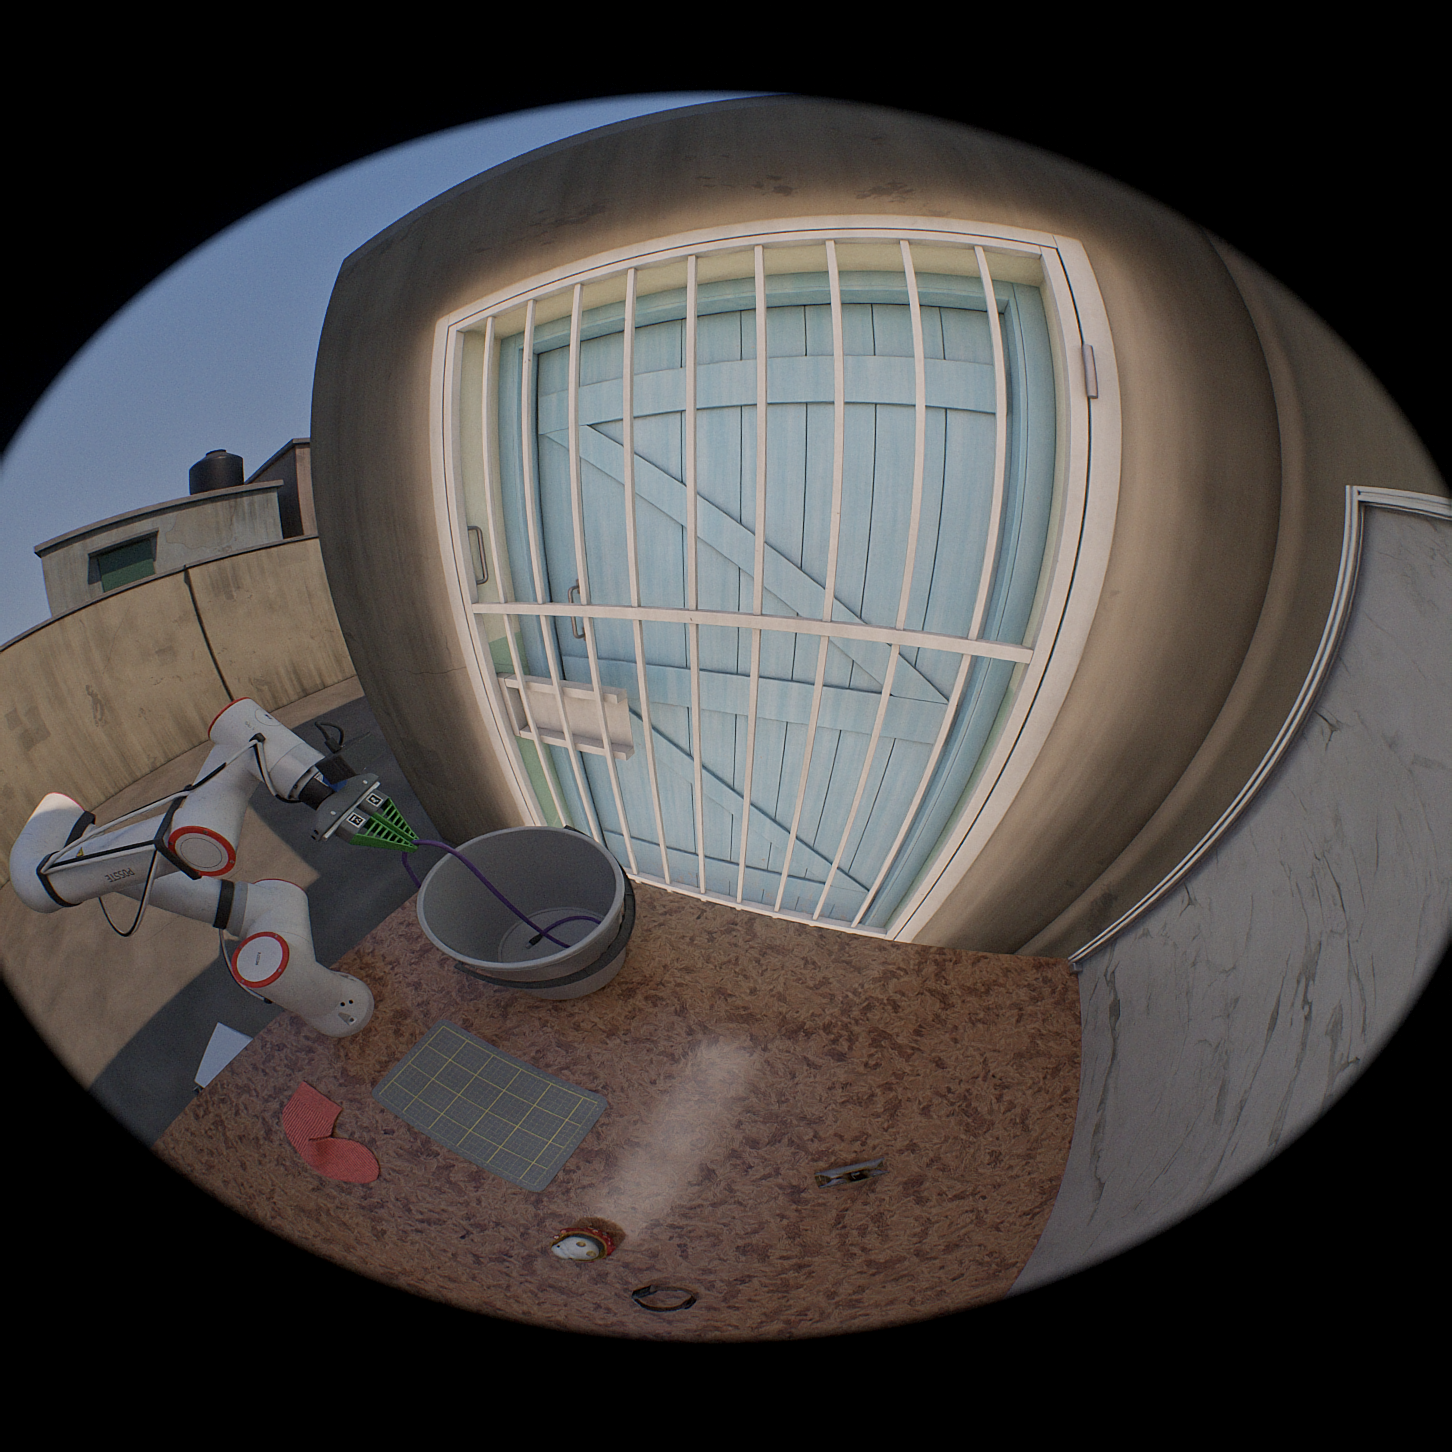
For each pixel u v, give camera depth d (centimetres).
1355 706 13.8
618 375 66.6
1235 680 41.5
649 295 47.4
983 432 53.6
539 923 67.4
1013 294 28.8
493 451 76.5
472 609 85.8
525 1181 21.3
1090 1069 30.2
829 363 53.7
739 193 19.7
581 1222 15.6
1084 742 58.7
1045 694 55.1
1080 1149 16.6
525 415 57.2
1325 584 19.5
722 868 140.7
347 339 52.8
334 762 34.5
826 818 114.0
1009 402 48.1
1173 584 40.5
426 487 74.8
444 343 49.3
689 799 128.4
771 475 71.8
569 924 67.8
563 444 78.7
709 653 98.7
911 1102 34.7
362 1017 41.0
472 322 45.4
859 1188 21.6
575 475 61.8
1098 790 61.6
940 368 47.8
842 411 44.3
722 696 102.3
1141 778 56.9
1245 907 23.1
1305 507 18.6
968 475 59.5
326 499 88.0
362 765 36.8
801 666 92.6
